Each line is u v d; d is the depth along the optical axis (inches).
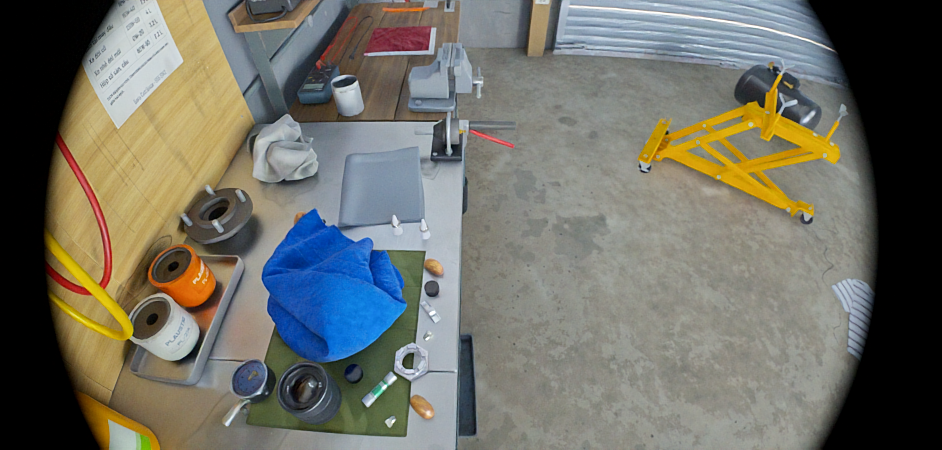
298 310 19.83
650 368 52.63
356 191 28.33
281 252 23.15
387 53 47.96
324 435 17.87
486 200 74.46
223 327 21.54
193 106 26.03
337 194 28.65
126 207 20.32
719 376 51.33
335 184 29.36
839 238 67.49
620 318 57.86
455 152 31.00
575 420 48.43
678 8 102.10
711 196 75.00
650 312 58.40
